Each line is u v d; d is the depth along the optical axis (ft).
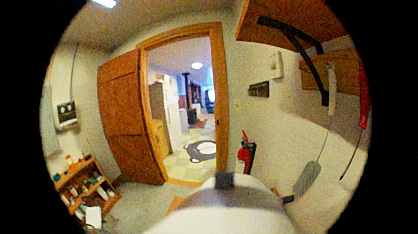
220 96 2.816
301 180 0.397
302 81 0.548
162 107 6.084
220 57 2.514
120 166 3.479
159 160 4.037
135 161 3.454
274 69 0.965
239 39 0.585
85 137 1.879
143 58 2.878
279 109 1.103
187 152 7.322
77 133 1.430
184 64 9.275
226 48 2.455
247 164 2.071
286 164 0.848
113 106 2.773
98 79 2.291
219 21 2.131
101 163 2.537
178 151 7.513
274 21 0.257
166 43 2.772
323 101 0.353
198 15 2.157
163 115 6.209
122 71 2.526
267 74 1.313
